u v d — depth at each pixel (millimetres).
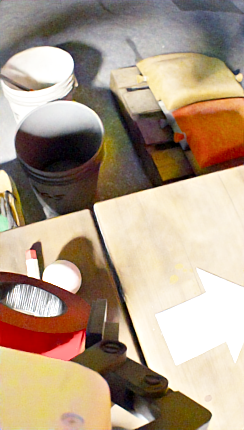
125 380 92
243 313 342
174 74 1202
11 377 67
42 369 75
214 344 324
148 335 327
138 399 88
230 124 1103
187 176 1227
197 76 1208
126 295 346
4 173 1118
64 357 135
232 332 331
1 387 61
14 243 360
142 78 1371
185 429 67
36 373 72
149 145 1270
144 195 402
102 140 963
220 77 1227
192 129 1110
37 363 78
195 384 303
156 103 1364
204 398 295
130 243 373
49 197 1081
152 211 393
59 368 78
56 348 130
